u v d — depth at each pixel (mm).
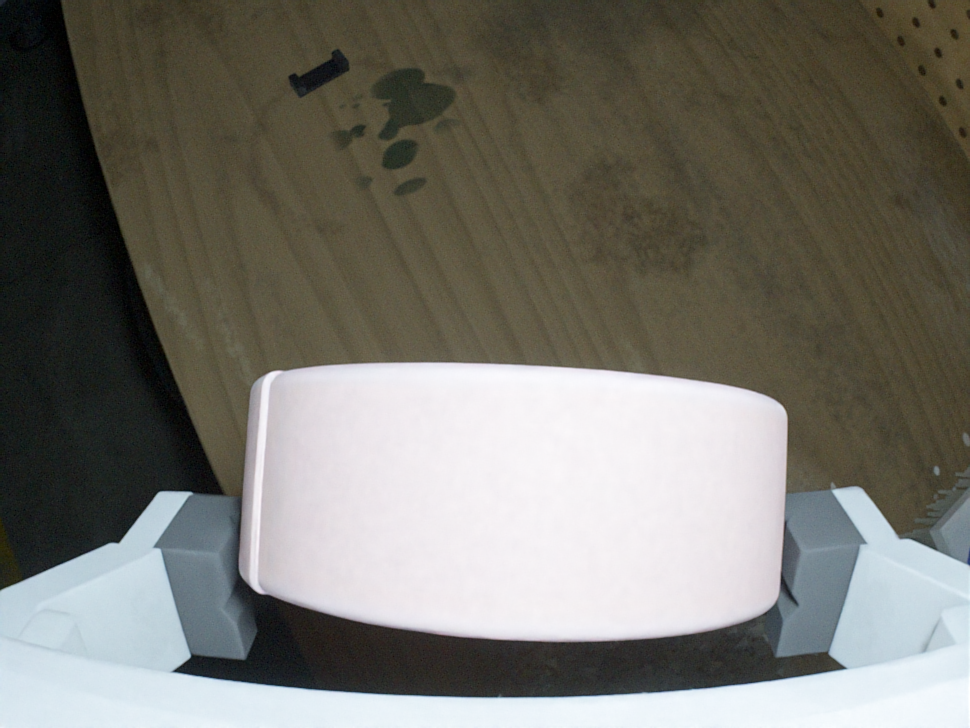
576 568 67
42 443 1169
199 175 384
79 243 1268
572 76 412
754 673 338
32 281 1238
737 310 384
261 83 400
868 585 84
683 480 71
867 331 386
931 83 436
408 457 70
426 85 404
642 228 391
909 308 391
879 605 83
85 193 1285
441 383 71
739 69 422
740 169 404
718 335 379
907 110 427
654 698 55
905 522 361
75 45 402
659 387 71
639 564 68
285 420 80
